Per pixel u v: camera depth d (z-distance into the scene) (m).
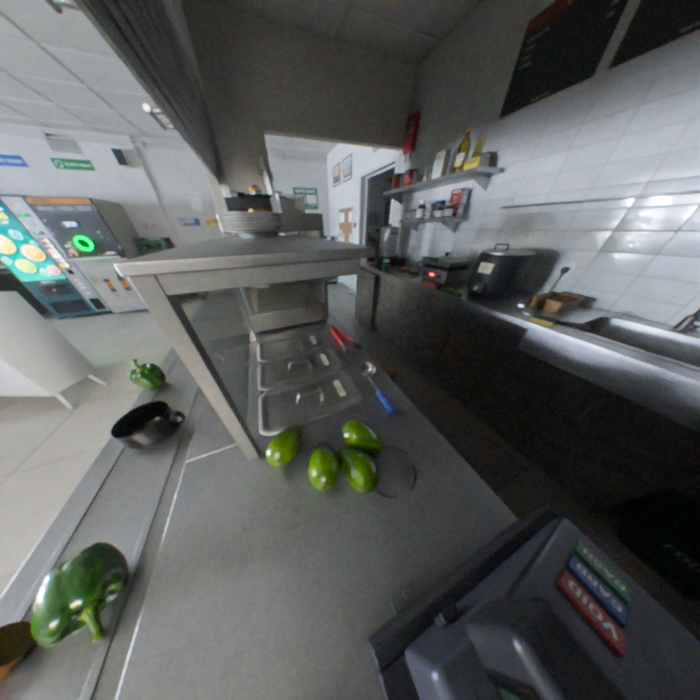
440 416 1.559
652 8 0.821
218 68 1.423
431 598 0.219
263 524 0.347
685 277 0.884
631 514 1.018
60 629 0.252
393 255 2.477
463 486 0.392
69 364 1.656
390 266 2.440
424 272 1.741
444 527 0.339
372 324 2.701
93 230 2.902
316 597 0.278
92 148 3.001
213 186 1.739
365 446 0.419
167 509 0.411
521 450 1.275
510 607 0.096
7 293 1.353
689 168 0.824
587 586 0.178
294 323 1.015
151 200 3.517
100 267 3.139
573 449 0.977
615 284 1.066
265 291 1.218
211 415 0.552
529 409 1.122
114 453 0.517
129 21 0.511
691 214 0.841
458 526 0.340
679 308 0.913
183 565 0.306
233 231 0.541
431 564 0.303
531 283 1.404
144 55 0.562
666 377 0.670
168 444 0.536
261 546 0.323
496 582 0.188
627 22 0.878
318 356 0.790
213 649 0.245
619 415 0.811
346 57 1.629
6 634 0.264
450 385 1.640
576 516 1.015
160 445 0.534
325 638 0.250
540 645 0.077
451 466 0.424
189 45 1.149
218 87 1.467
